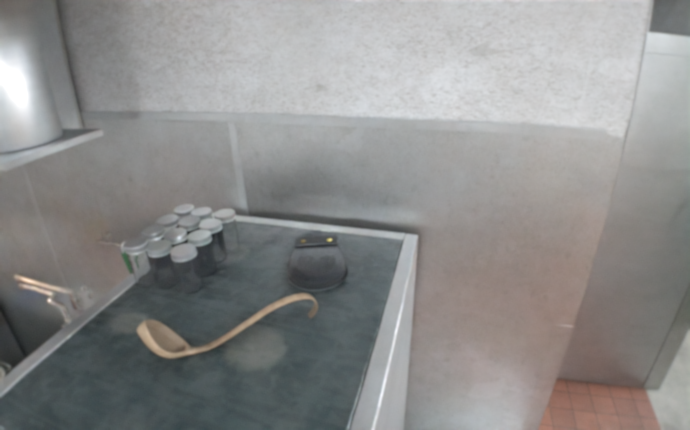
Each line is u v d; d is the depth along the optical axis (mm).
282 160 1105
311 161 1082
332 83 977
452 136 952
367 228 1123
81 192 1386
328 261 885
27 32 821
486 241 1041
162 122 1161
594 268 2288
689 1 2233
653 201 2034
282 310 780
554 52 815
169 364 651
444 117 938
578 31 785
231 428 541
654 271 2188
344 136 1026
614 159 869
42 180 1424
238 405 577
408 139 984
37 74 866
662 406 2372
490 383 1240
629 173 2015
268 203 1179
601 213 928
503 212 996
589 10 762
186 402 580
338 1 892
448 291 1138
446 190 1013
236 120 1088
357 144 1026
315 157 1074
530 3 789
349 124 1006
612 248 2207
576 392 2564
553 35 802
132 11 1036
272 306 713
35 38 851
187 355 671
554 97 853
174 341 673
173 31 1030
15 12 781
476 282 1101
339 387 607
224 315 769
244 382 618
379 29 895
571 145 884
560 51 811
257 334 719
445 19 849
